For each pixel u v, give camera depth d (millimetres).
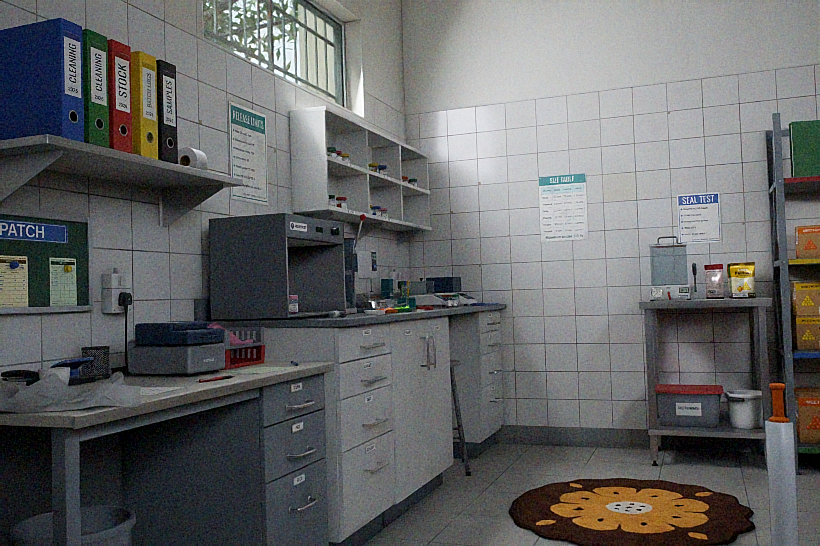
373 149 4666
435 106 5193
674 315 4608
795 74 4402
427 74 5219
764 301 3978
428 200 5059
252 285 2908
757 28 4482
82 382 2242
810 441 3987
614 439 4718
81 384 2217
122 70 2231
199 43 3093
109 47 2200
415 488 3419
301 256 3391
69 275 2381
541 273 4904
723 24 4549
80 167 2316
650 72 4693
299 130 3732
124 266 2634
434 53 5204
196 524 2399
